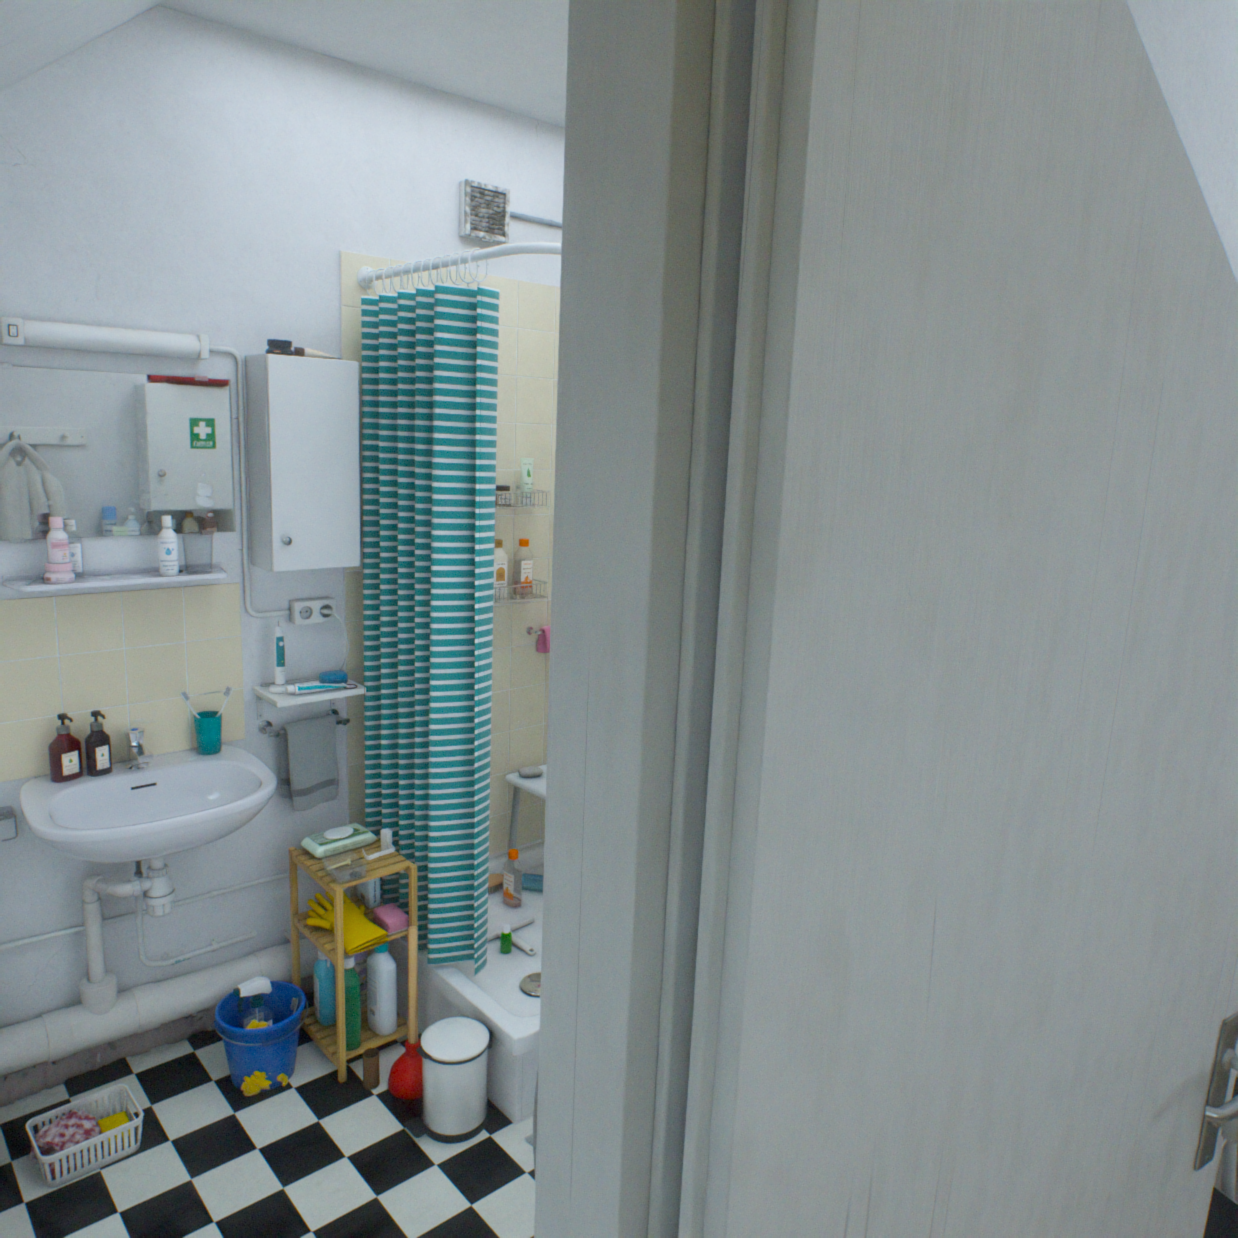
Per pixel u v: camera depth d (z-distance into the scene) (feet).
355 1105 7.986
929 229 1.952
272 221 8.092
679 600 2.080
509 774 10.347
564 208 2.127
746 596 1.975
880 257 1.892
